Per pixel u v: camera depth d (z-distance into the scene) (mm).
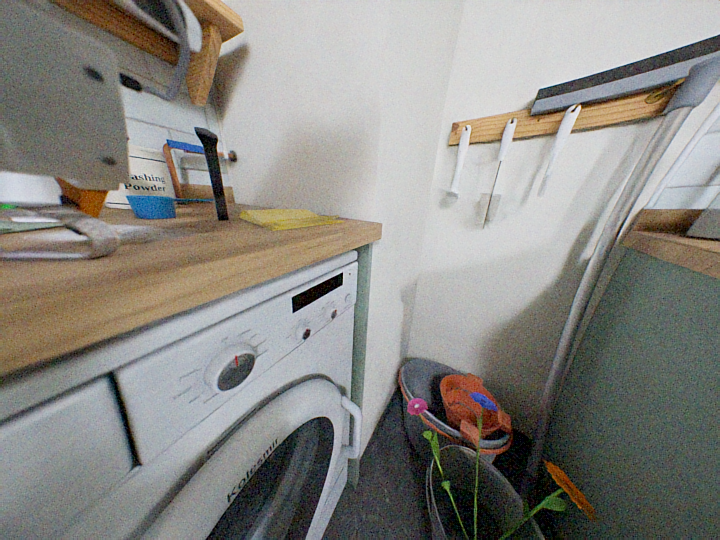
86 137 161
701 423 380
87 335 143
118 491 223
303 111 522
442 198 811
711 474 367
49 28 138
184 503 254
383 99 414
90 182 187
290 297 333
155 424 224
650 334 475
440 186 805
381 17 382
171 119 629
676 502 406
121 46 557
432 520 503
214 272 191
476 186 742
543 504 507
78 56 147
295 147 565
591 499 576
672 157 546
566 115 564
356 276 497
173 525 246
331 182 526
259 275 229
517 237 714
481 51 666
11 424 166
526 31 615
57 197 308
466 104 708
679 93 502
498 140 676
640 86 521
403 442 863
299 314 358
